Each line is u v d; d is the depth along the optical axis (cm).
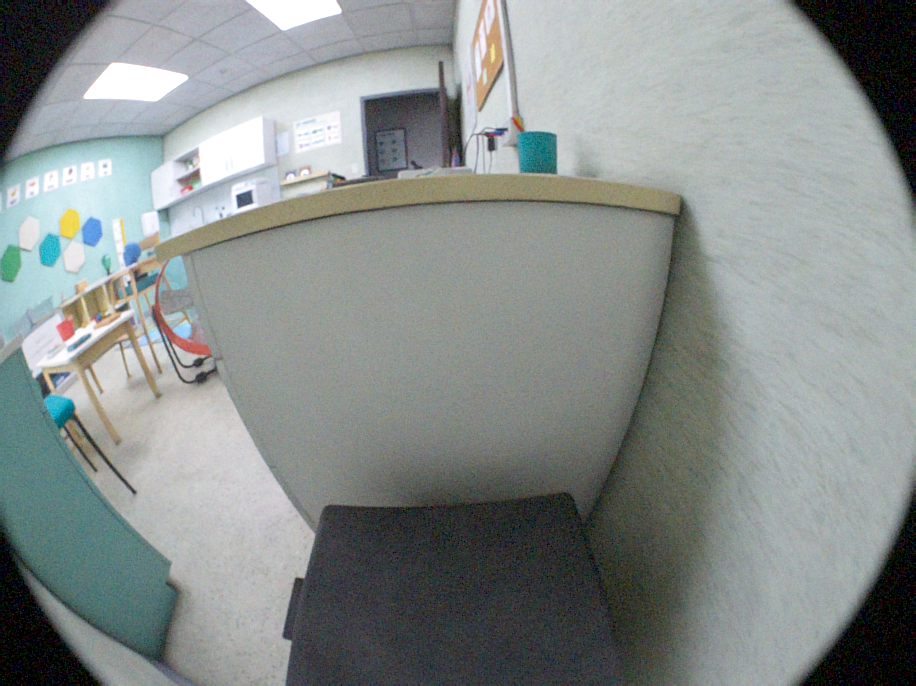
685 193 22.8
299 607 19.4
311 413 35.6
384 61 244.6
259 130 246.4
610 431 39.1
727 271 19.4
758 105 9.0
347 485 42.5
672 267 27.8
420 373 33.2
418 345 31.6
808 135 5.6
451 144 301.8
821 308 9.3
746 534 14.4
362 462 39.9
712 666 9.0
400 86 263.4
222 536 59.2
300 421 36.2
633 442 37.9
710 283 22.1
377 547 26.4
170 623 28.4
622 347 32.6
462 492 43.7
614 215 25.5
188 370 145.5
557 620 18.2
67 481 18.6
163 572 36.8
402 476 41.4
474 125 161.8
